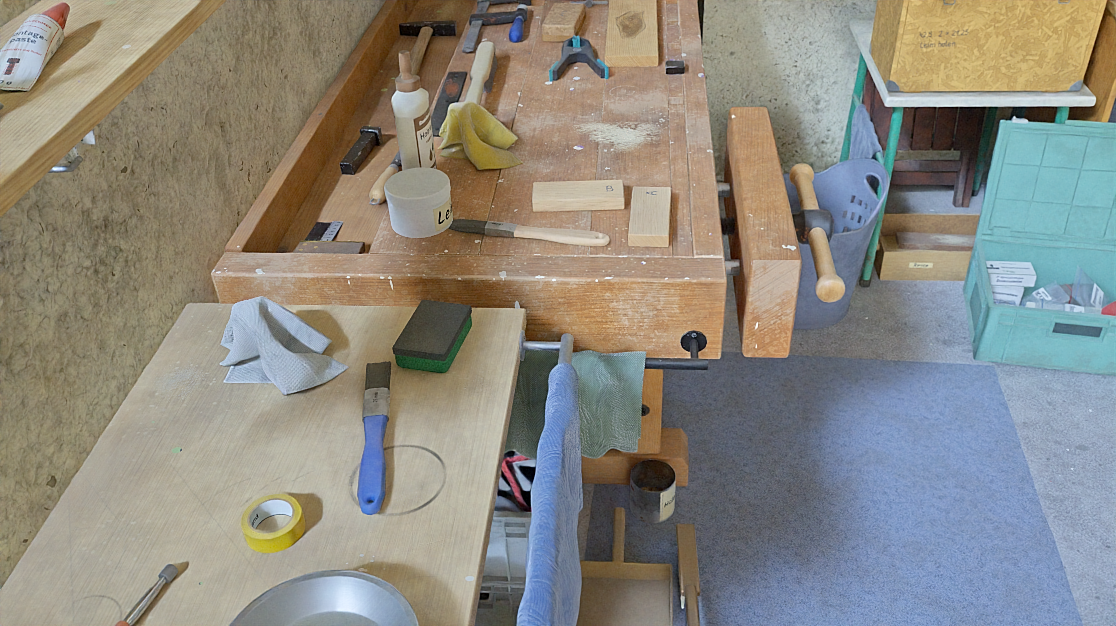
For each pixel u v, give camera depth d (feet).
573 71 5.373
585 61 5.431
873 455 6.803
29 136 2.053
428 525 2.776
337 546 2.727
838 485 6.590
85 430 3.067
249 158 4.317
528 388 3.836
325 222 4.548
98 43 2.484
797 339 7.900
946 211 9.401
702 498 6.544
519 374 3.815
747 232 3.990
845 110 9.484
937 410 7.144
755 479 6.664
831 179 8.065
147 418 3.193
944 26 7.089
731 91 9.462
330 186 4.829
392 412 3.169
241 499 2.885
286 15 4.734
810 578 5.984
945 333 7.888
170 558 2.716
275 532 2.696
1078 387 7.305
